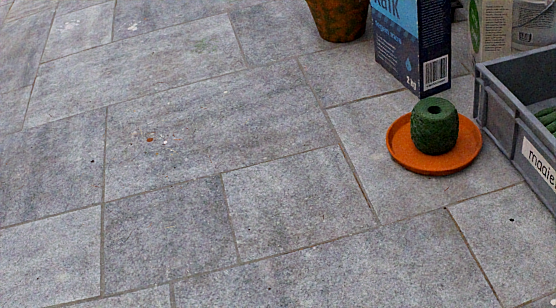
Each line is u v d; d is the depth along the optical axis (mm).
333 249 775
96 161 1016
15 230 904
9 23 1672
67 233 880
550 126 804
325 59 1158
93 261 824
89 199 937
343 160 913
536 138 732
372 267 739
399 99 1015
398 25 973
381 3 1001
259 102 1075
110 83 1231
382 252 756
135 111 1123
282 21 1320
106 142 1058
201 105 1099
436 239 756
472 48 1028
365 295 706
